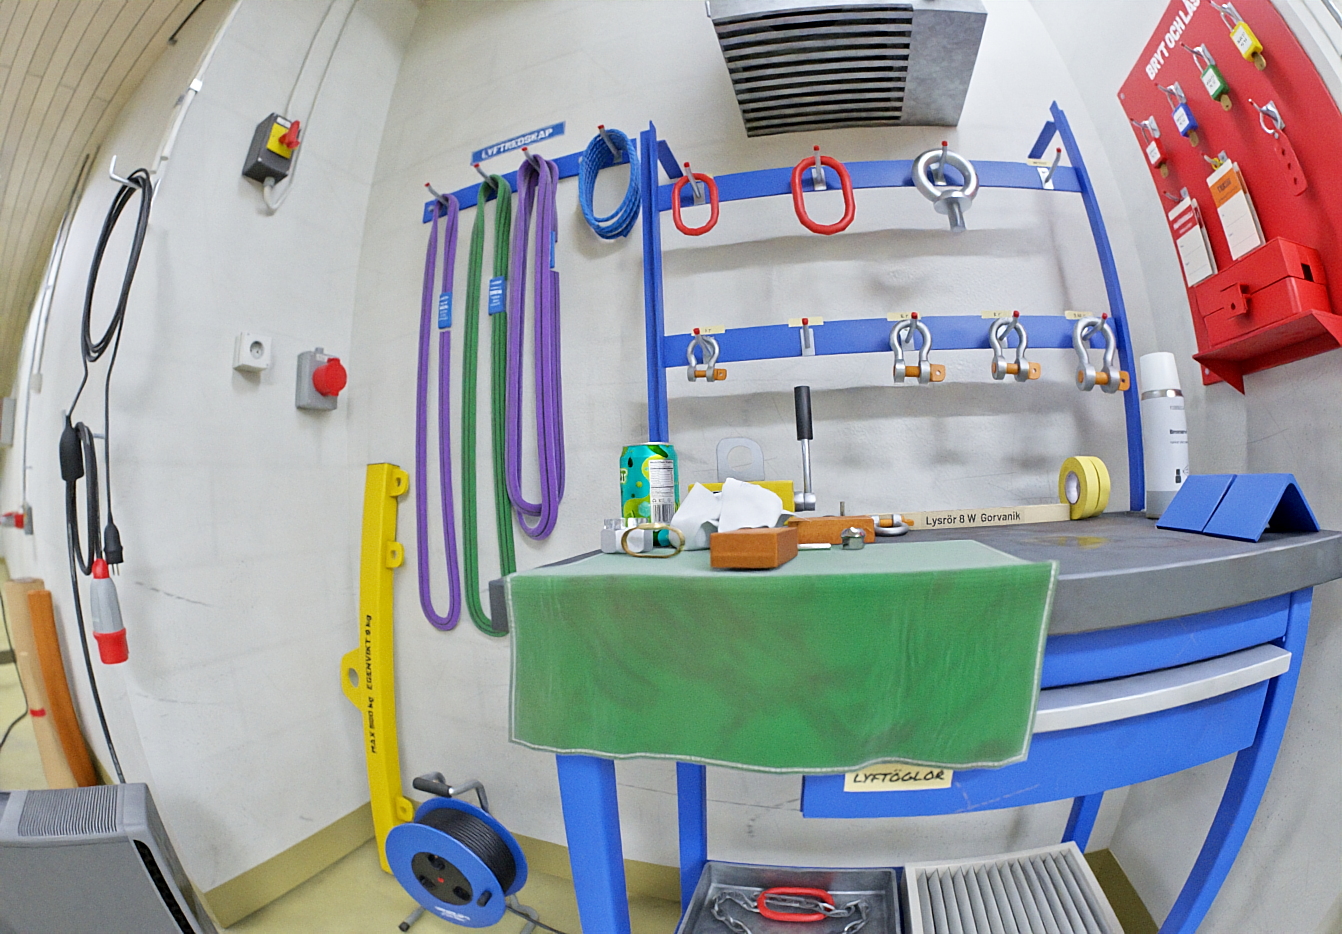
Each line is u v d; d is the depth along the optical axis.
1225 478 0.311
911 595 0.287
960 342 0.662
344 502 1.166
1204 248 0.434
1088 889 0.404
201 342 0.764
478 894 0.735
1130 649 0.269
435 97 1.134
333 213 1.076
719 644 0.325
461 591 1.066
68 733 0.725
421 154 1.134
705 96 0.913
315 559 1.063
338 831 0.958
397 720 1.137
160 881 0.332
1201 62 0.280
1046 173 0.602
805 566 0.392
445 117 1.117
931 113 0.743
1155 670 0.271
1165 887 0.406
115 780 0.720
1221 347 0.388
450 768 1.089
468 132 1.089
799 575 0.306
